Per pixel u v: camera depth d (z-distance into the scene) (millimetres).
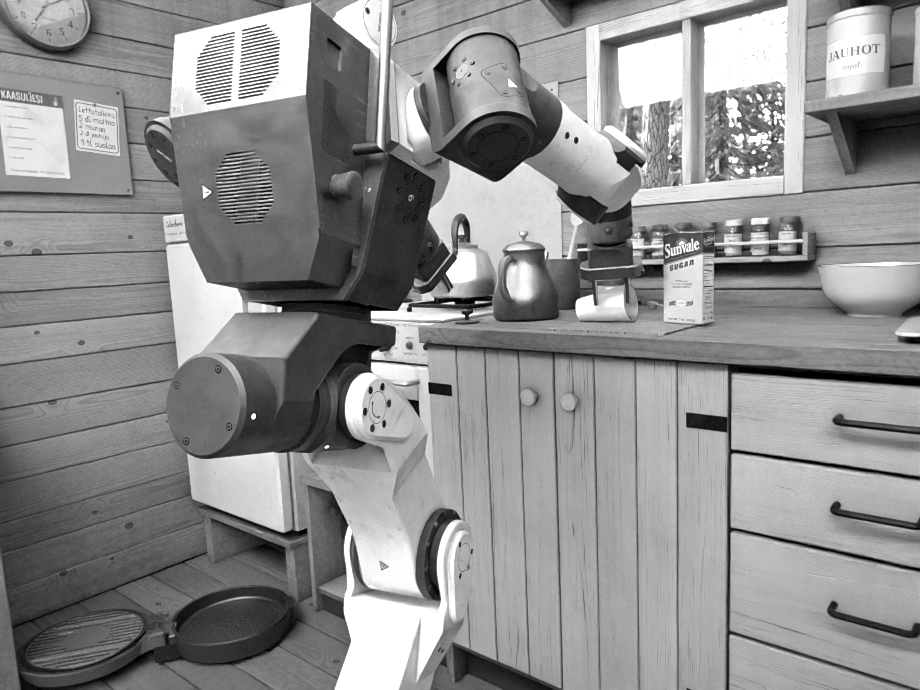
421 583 1056
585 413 1333
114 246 2226
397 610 1086
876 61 1325
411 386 1745
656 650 1303
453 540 1077
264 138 758
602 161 937
